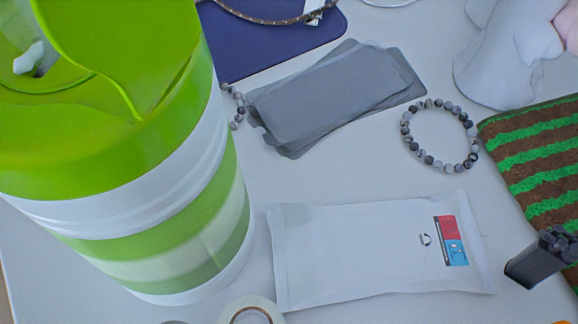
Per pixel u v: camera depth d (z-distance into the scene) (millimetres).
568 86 409
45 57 177
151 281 269
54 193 167
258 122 400
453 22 451
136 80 142
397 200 346
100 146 154
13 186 164
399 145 386
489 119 375
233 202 265
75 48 115
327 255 325
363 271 319
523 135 367
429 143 386
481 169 372
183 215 219
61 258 347
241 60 433
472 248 335
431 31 446
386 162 378
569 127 370
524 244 341
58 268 344
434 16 455
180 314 325
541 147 362
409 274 318
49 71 175
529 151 360
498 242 343
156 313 326
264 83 422
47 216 188
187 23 159
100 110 161
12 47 181
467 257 328
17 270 344
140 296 313
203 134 196
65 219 188
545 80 413
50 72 174
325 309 323
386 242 329
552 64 422
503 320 316
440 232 334
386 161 379
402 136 390
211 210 239
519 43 339
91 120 155
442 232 334
